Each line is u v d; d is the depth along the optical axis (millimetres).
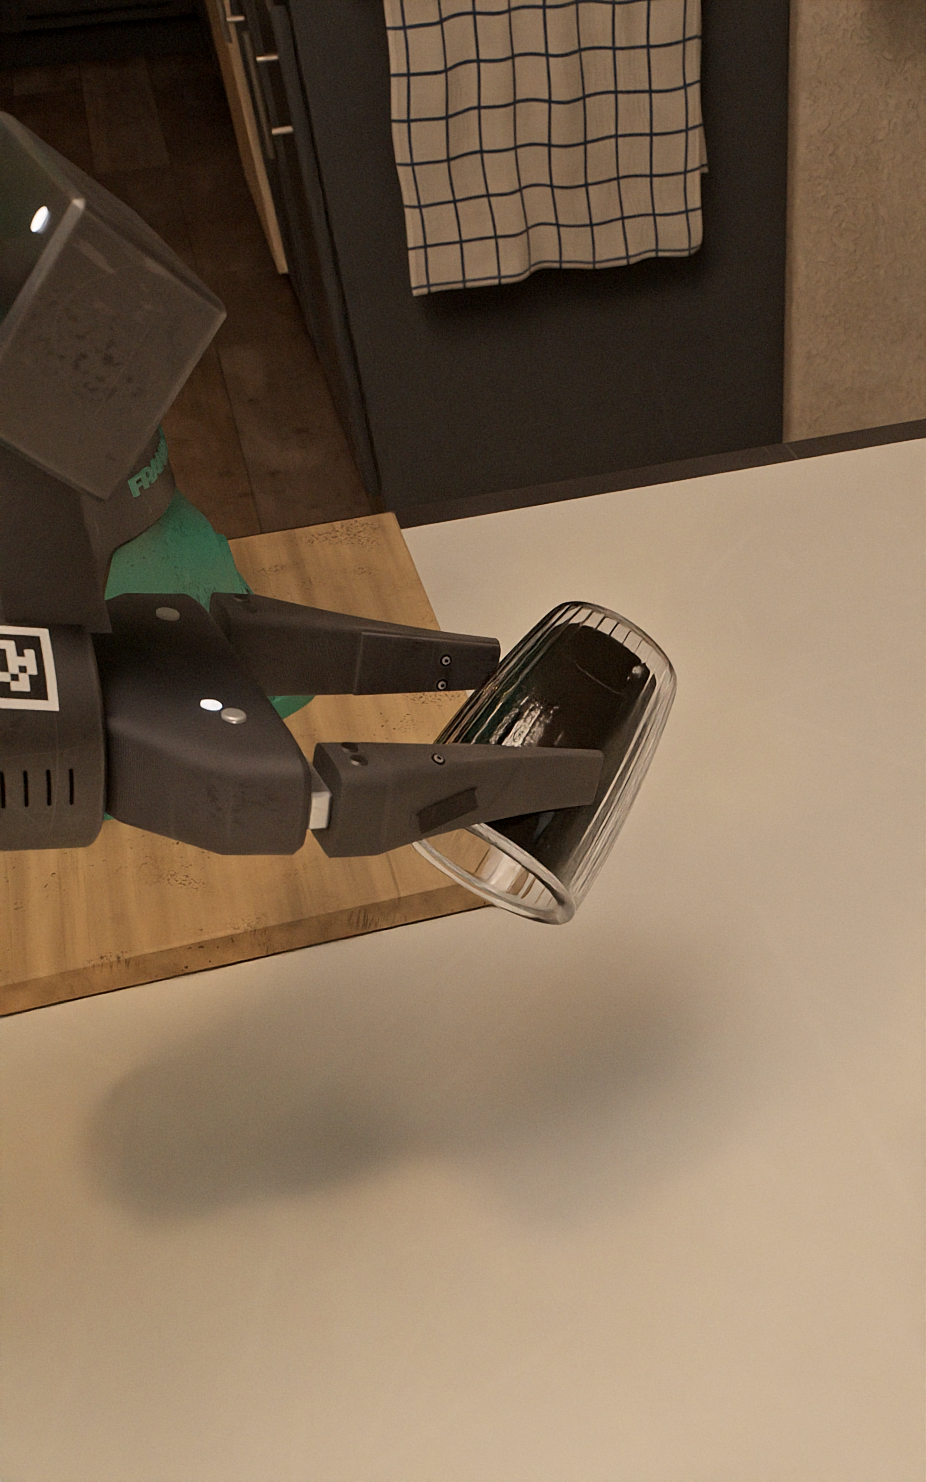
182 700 350
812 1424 459
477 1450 455
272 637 405
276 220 2756
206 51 4257
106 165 3610
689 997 584
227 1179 528
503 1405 465
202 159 3625
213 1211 519
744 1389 468
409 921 614
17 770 329
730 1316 486
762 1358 475
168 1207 520
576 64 1770
